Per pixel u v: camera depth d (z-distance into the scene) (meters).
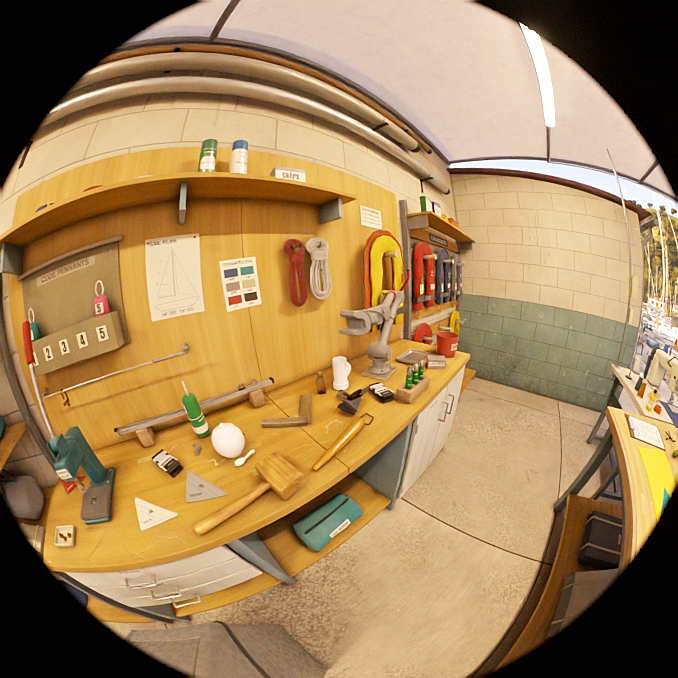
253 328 0.828
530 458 1.053
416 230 1.484
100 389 0.420
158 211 0.465
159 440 0.546
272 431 0.662
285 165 0.725
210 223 0.612
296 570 0.572
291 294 0.871
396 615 0.340
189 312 0.641
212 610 0.272
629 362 0.687
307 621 0.333
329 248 0.995
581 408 1.261
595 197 0.615
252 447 0.582
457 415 1.827
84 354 0.327
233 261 0.712
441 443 1.253
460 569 0.506
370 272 1.077
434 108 0.896
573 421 1.166
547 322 1.605
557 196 1.030
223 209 0.627
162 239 0.509
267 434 0.647
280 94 0.485
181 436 0.591
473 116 0.826
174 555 0.191
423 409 0.769
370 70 0.574
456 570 0.509
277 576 0.463
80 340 0.311
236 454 0.520
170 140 0.378
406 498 1.079
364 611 0.390
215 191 0.536
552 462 0.904
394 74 0.583
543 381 1.731
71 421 0.306
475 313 2.334
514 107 0.474
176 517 0.290
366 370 1.065
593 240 0.865
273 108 0.578
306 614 0.375
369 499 0.998
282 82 0.478
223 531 0.293
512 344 2.018
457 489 1.049
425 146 1.347
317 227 0.922
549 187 1.058
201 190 0.495
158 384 0.592
